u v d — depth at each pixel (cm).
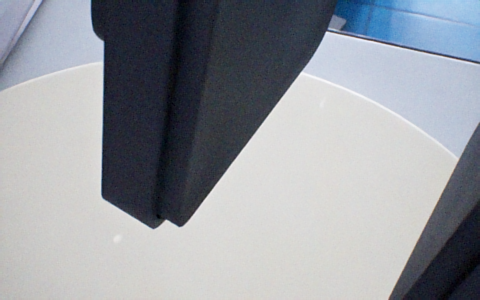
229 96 5.8
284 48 6.6
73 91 32.9
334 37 36.2
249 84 6.1
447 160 31.3
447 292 5.1
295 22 6.5
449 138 32.5
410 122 33.0
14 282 26.9
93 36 35.6
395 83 34.4
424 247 6.0
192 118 5.3
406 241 28.7
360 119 32.5
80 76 33.5
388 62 35.3
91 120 31.9
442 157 31.4
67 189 29.6
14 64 34.2
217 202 29.5
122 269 27.4
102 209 29.1
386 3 179.0
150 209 6.2
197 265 27.7
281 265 27.8
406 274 6.2
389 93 34.0
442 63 35.4
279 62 6.8
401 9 177.8
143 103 5.2
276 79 7.0
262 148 31.3
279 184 30.2
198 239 28.4
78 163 30.4
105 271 27.4
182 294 26.9
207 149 6.0
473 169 5.7
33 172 30.1
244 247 28.2
